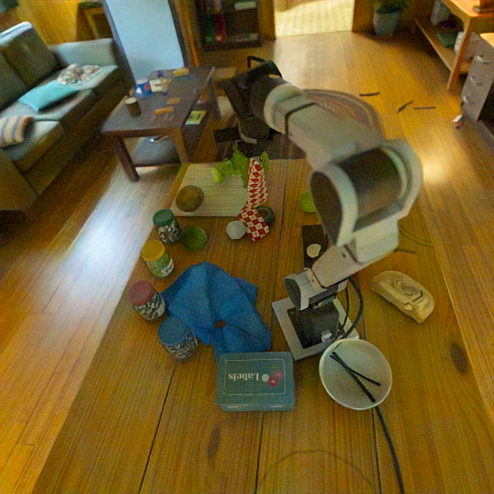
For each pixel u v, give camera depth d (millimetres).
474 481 474
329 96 2960
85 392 629
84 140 2619
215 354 649
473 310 1428
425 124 2478
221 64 3874
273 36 4252
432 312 657
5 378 1471
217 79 3029
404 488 477
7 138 2036
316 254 723
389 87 2963
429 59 3280
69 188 2458
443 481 478
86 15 3791
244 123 537
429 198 1931
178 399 601
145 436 565
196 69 2636
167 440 557
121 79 3119
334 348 601
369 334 642
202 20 4105
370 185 295
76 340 1561
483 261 1591
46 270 1901
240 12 4084
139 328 712
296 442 533
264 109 412
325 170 297
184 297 726
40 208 2329
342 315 665
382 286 677
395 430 527
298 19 4789
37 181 2172
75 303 1712
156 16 3031
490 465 484
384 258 762
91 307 1683
